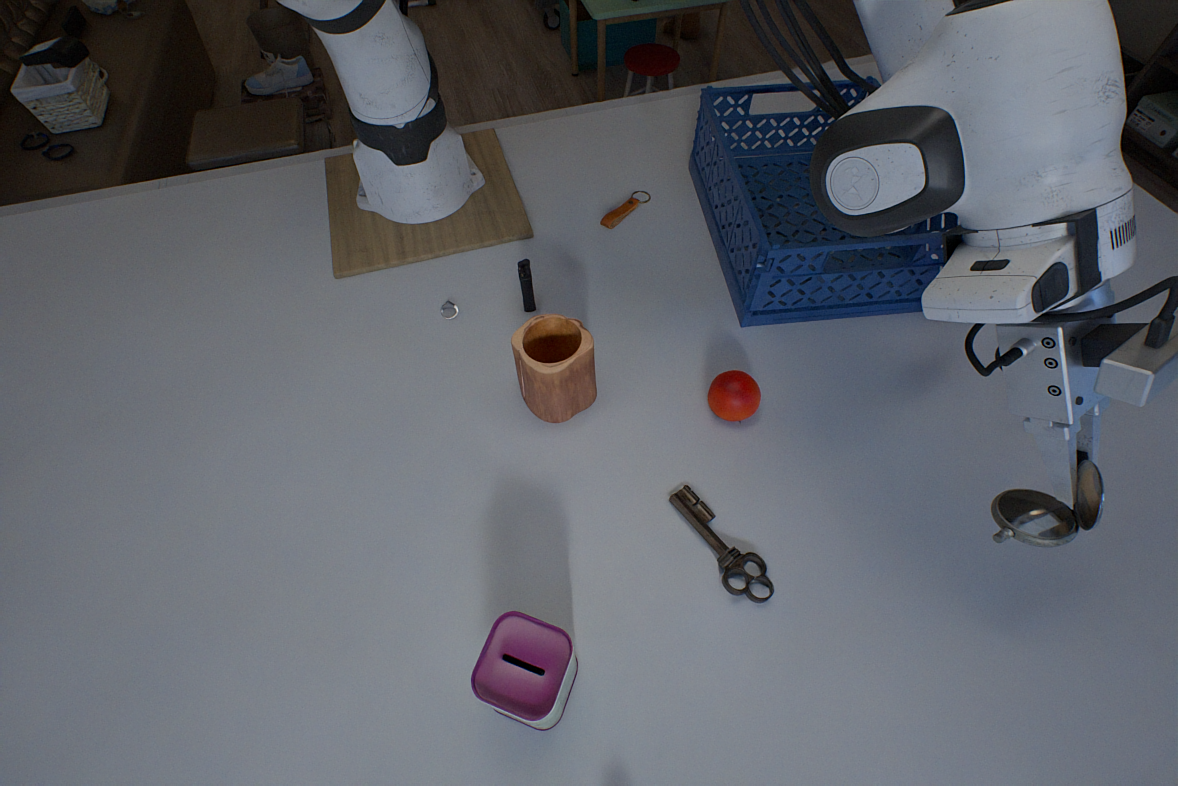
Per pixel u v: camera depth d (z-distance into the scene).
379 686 0.484
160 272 0.766
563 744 0.460
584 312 0.724
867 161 0.383
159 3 2.288
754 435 0.622
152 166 1.834
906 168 0.368
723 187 0.730
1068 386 0.376
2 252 0.789
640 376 0.667
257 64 2.795
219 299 0.738
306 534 0.559
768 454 0.608
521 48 2.881
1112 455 0.607
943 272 0.381
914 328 0.708
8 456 0.609
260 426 0.629
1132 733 0.463
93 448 0.614
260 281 0.756
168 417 0.636
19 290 0.748
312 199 0.853
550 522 0.566
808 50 0.476
